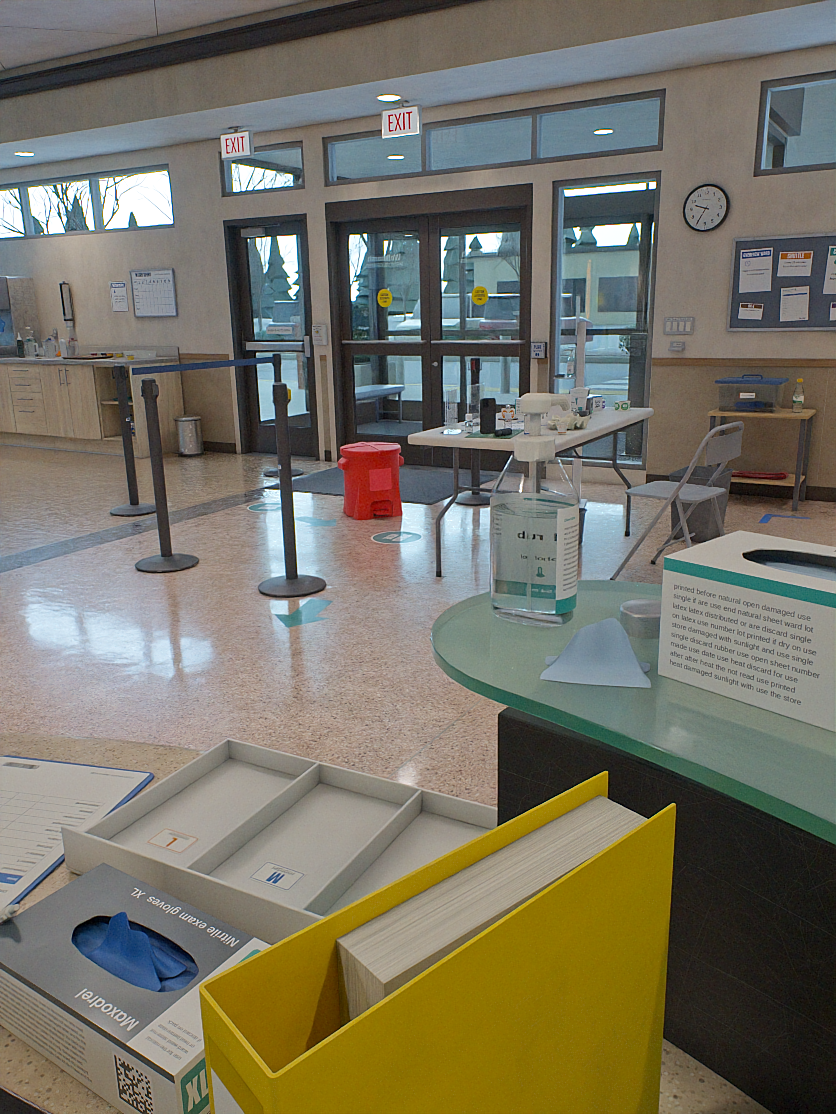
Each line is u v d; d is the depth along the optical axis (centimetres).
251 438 859.8
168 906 75.3
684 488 428.2
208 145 789.7
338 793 103.8
